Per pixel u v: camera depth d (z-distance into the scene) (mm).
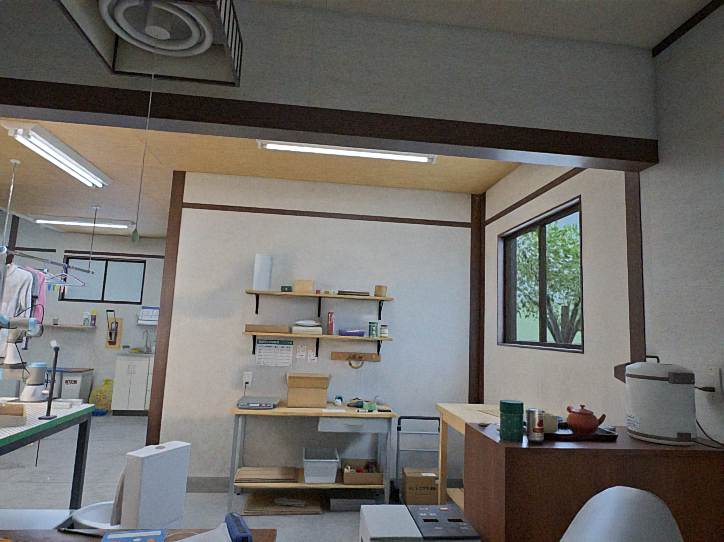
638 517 776
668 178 2031
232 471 3311
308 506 3458
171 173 4091
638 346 2147
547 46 2108
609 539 686
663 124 2079
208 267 3938
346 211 4139
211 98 1891
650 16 1955
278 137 1992
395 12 1999
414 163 3588
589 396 2502
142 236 7260
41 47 1838
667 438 1574
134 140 3373
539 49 2101
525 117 2050
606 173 2468
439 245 4199
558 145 2046
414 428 3968
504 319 3770
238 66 1667
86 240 7212
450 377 4059
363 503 3474
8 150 3694
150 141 3378
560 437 1589
